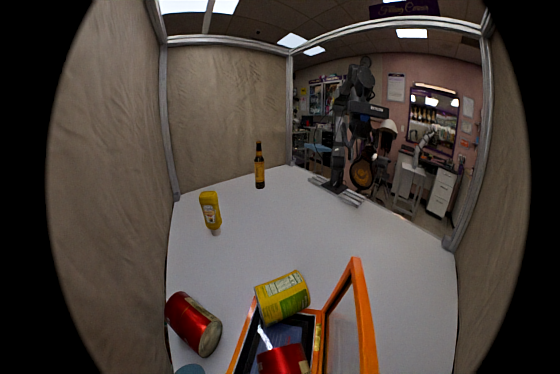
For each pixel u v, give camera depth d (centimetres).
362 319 10.6
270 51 81.5
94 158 7.5
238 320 24.1
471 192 21.4
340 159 71.3
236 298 28.7
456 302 13.8
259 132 97.9
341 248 43.5
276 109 101.7
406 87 197.4
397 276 30.3
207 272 33.6
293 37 233.5
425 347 11.1
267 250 43.4
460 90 98.0
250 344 18.7
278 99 100.2
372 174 33.9
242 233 49.5
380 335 18.6
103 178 10.0
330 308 22.2
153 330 12.5
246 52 73.8
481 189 17.2
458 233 26.5
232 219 56.1
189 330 14.5
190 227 48.8
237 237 47.5
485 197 14.1
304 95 458.0
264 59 82.6
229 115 80.9
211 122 74.2
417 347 12.3
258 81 85.8
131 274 13.1
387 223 52.0
